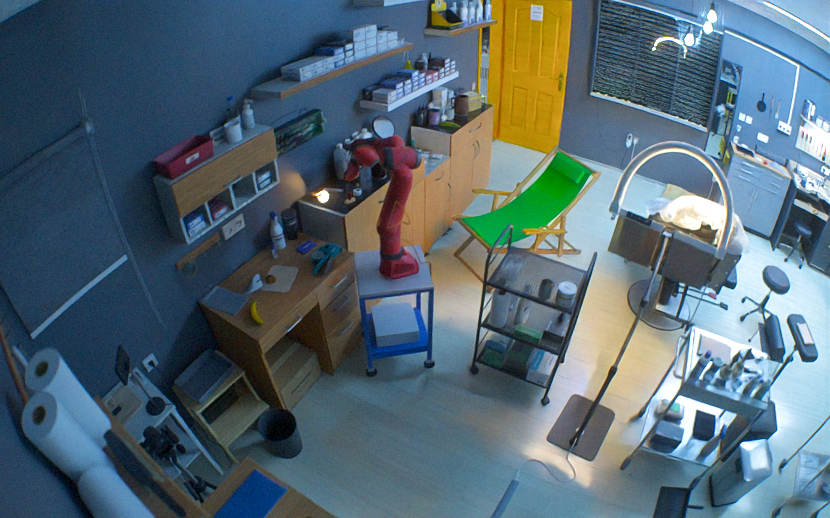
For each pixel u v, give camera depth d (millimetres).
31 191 1177
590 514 1971
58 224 1343
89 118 1311
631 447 2286
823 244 3266
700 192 4581
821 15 1211
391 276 2488
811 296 3154
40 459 491
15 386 678
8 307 1166
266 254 2539
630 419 2451
